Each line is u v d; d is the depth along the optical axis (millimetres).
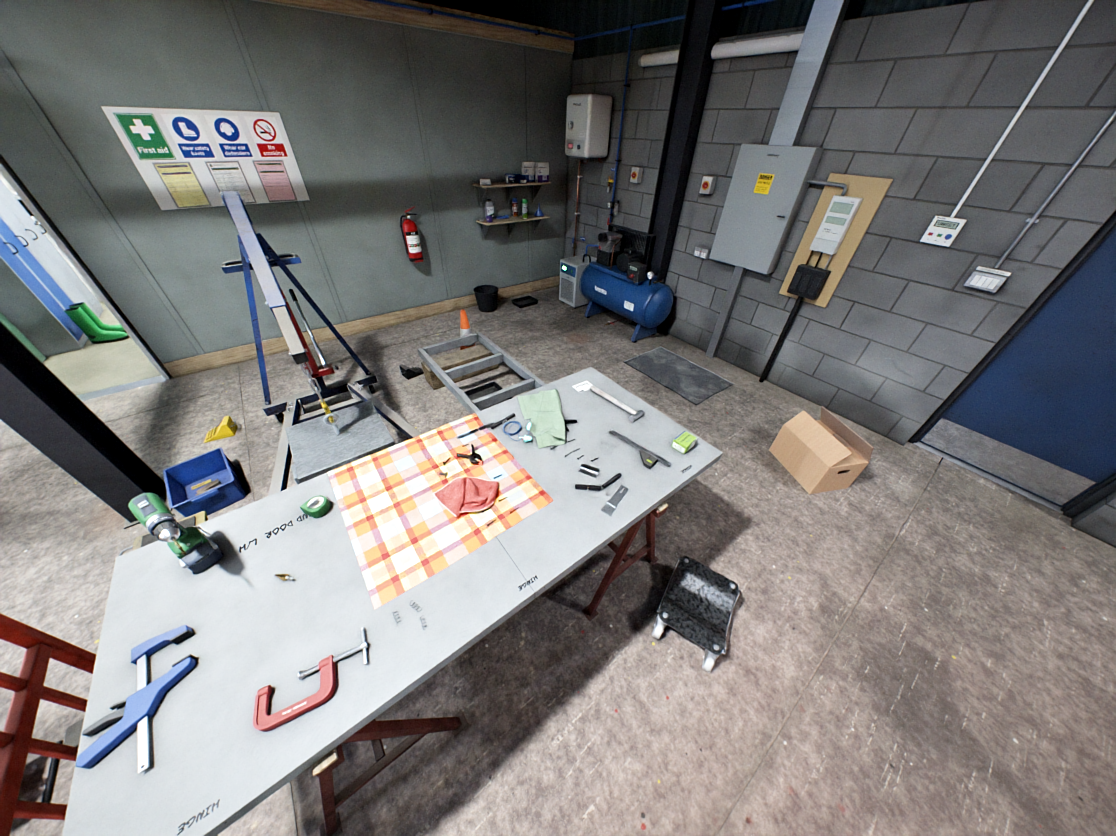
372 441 1901
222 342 3264
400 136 3274
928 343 2421
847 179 2431
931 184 2150
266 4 2442
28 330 3248
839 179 2463
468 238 4148
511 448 1498
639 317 3711
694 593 1735
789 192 2620
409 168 3445
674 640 1646
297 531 1166
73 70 2135
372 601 1002
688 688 1504
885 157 2262
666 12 3148
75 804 685
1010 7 1731
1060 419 2176
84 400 2887
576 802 1237
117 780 713
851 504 2290
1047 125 1771
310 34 2632
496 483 1322
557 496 1309
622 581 1856
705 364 3632
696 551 2002
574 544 1160
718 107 2900
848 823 1213
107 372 3207
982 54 1844
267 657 889
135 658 857
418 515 1227
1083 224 1793
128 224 2576
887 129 2210
